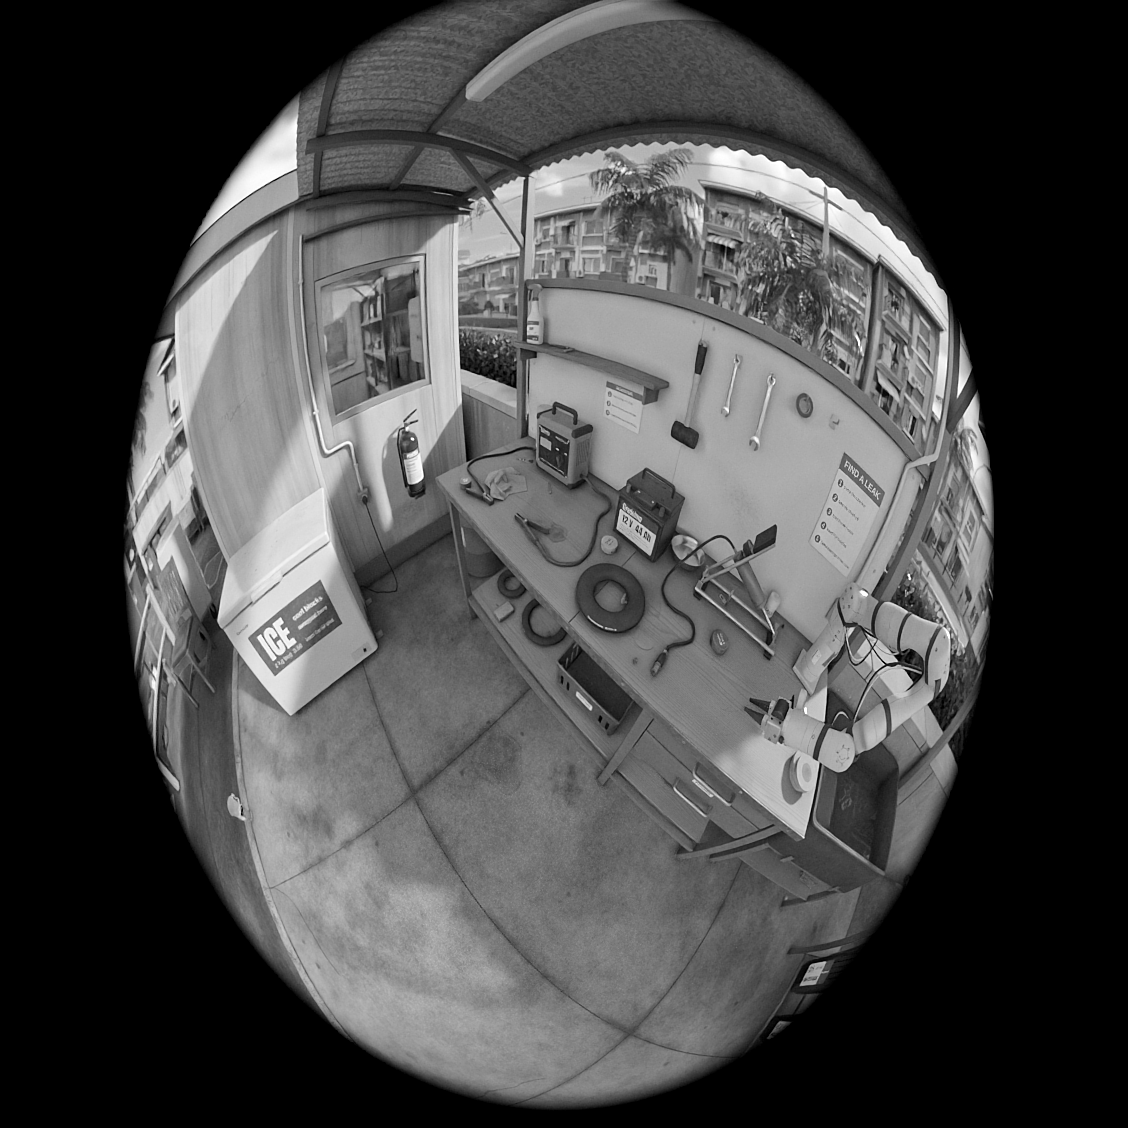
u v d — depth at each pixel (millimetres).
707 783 603
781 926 437
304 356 965
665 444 1046
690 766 681
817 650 611
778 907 544
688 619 837
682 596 909
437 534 2351
